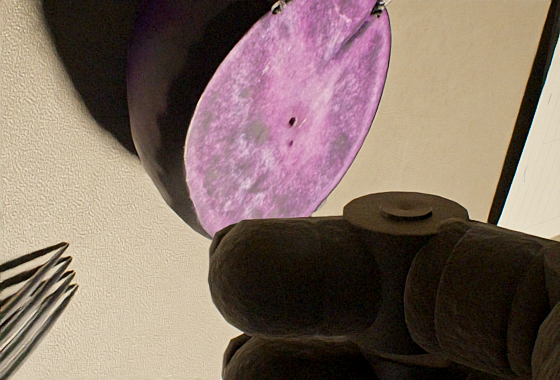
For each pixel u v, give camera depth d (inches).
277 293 6.19
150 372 15.45
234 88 12.07
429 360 6.68
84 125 12.99
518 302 5.84
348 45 13.25
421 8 16.73
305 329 6.31
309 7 12.27
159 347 15.39
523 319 5.81
